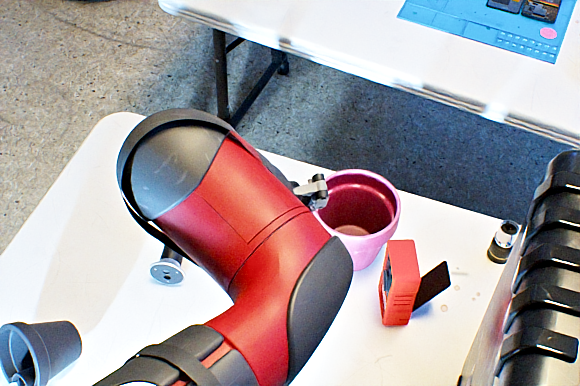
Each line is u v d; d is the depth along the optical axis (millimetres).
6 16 2653
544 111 1562
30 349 1084
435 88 1606
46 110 2384
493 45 1677
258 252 531
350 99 2456
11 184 2199
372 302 1273
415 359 1211
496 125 2406
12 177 2215
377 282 1297
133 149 557
